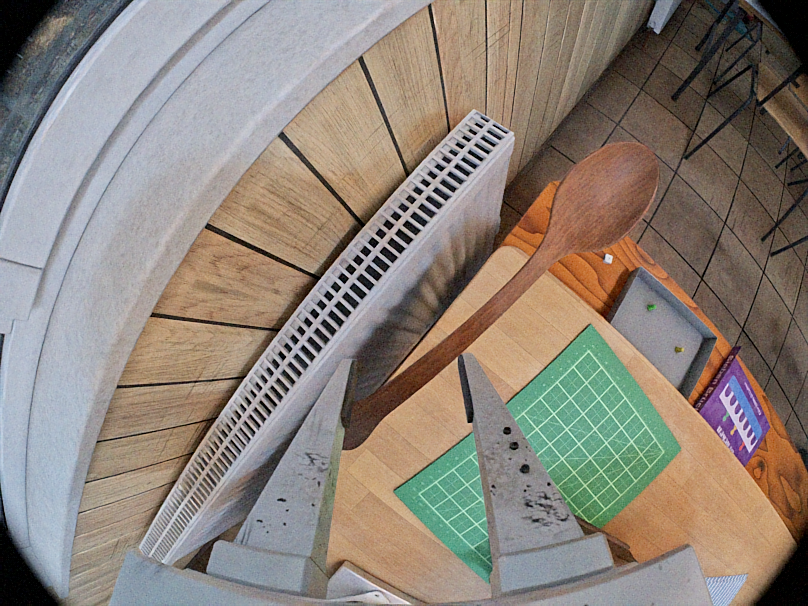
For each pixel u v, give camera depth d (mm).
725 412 504
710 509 294
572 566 56
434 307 824
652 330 598
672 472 320
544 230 665
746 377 500
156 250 198
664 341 589
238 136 196
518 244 671
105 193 223
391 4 195
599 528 327
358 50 213
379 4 194
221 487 426
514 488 82
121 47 135
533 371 374
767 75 562
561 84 757
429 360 131
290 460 95
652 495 322
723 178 992
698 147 944
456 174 421
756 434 470
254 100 198
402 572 365
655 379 344
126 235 207
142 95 195
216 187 207
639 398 343
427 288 642
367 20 195
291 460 95
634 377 350
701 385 559
